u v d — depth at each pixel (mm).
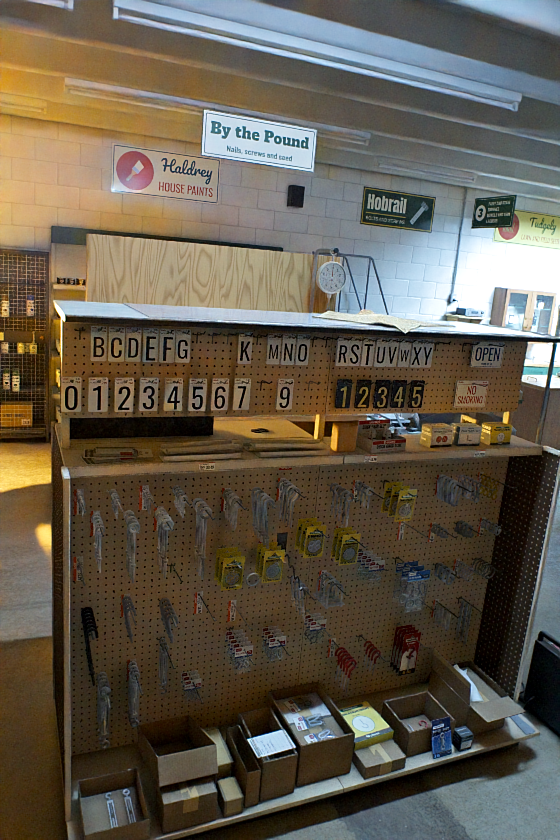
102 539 2036
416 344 2282
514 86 3723
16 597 3372
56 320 5900
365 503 2408
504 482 2663
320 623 2323
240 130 3607
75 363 1926
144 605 2151
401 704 2477
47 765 2278
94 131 5971
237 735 2215
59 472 1924
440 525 2581
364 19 3260
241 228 6746
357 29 3263
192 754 1961
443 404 2439
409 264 7648
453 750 2361
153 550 2115
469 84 3644
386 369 2300
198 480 2117
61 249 6096
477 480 2587
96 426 2043
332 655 2512
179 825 1922
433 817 2195
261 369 2110
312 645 2474
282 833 2084
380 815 2187
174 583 2180
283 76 3990
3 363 6138
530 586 2539
